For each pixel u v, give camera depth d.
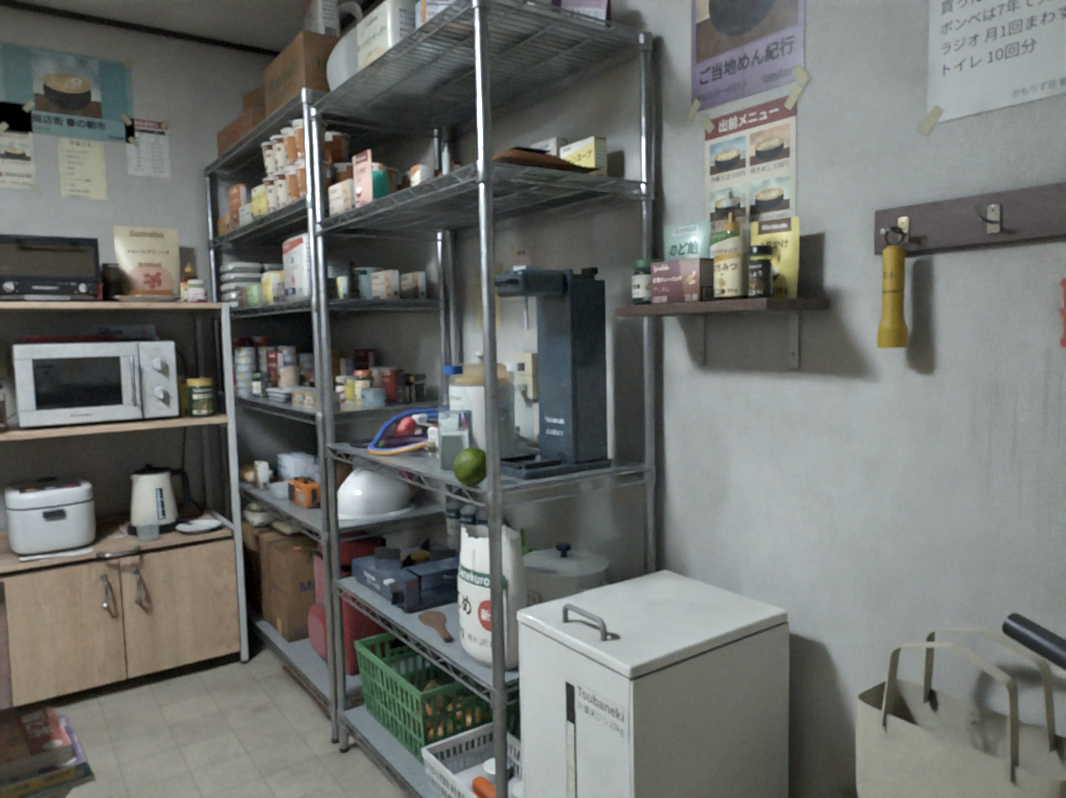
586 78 1.759
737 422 1.492
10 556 2.461
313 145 2.035
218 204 3.075
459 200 1.811
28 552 2.442
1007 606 1.111
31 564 2.391
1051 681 1.015
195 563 2.670
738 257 1.289
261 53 3.127
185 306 2.603
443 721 1.883
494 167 1.516
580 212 1.807
